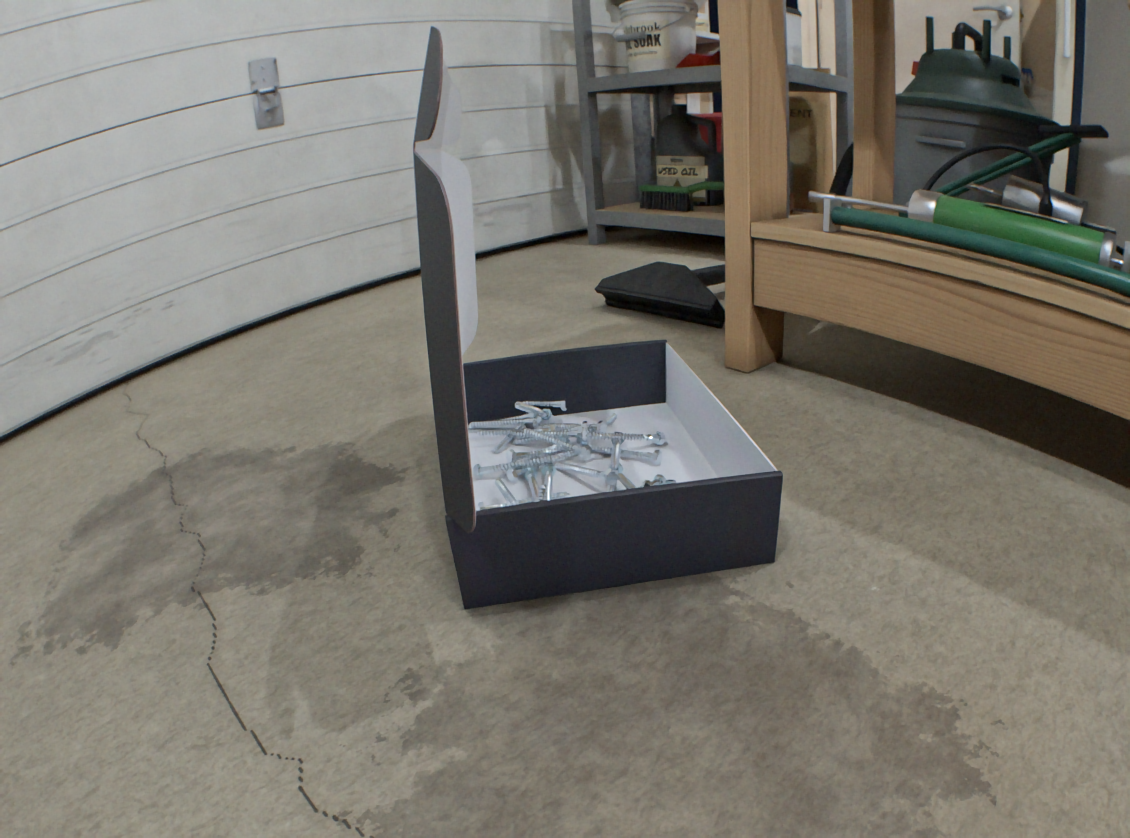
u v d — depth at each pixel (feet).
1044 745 1.141
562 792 1.187
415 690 1.415
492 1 4.336
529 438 2.294
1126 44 2.018
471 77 4.618
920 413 2.410
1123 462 2.068
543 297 4.094
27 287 3.062
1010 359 1.909
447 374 1.174
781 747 1.230
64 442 3.076
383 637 1.560
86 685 1.454
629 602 1.608
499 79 4.793
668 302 3.363
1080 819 0.991
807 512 1.874
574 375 2.417
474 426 2.440
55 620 1.696
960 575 1.598
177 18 2.879
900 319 2.154
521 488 2.070
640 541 1.590
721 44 2.013
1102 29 2.062
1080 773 1.071
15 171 2.660
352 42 3.815
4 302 2.982
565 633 1.534
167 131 3.271
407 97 4.356
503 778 1.219
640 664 1.439
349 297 4.832
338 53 3.796
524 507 1.492
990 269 1.795
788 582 1.627
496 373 2.365
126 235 3.421
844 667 1.382
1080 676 1.271
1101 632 1.372
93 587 1.828
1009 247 1.736
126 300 3.623
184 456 2.597
